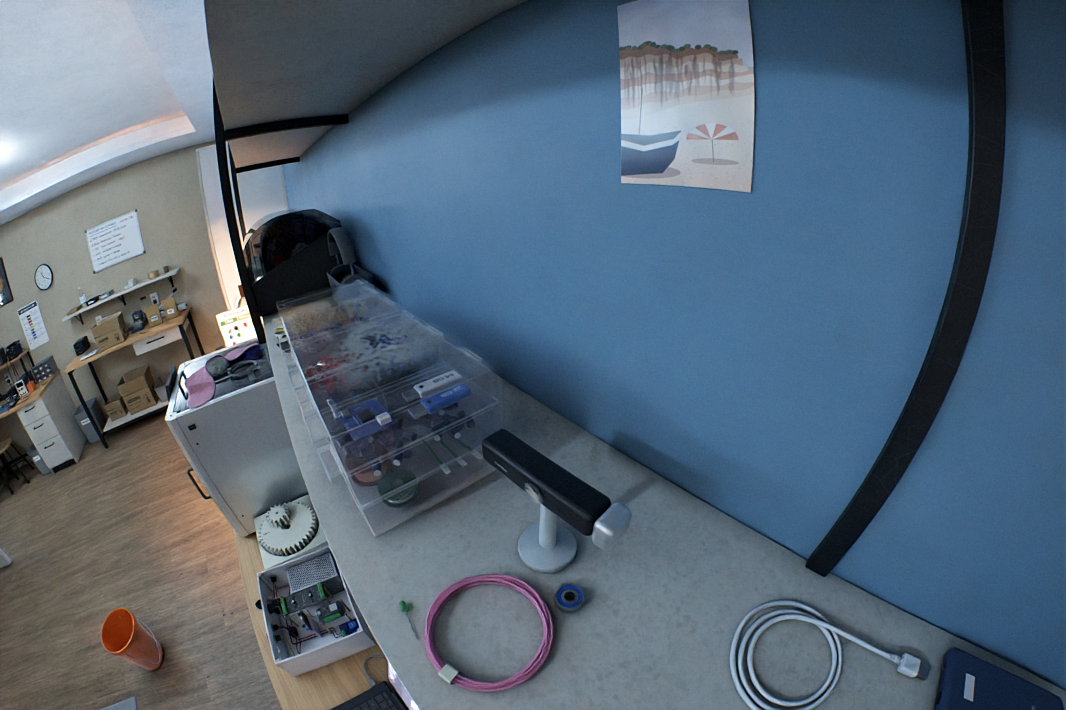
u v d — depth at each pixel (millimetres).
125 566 1121
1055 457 61
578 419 417
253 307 709
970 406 118
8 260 1006
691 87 200
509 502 319
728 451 275
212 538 1518
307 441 387
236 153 827
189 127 1802
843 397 191
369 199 727
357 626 646
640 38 209
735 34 161
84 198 1563
